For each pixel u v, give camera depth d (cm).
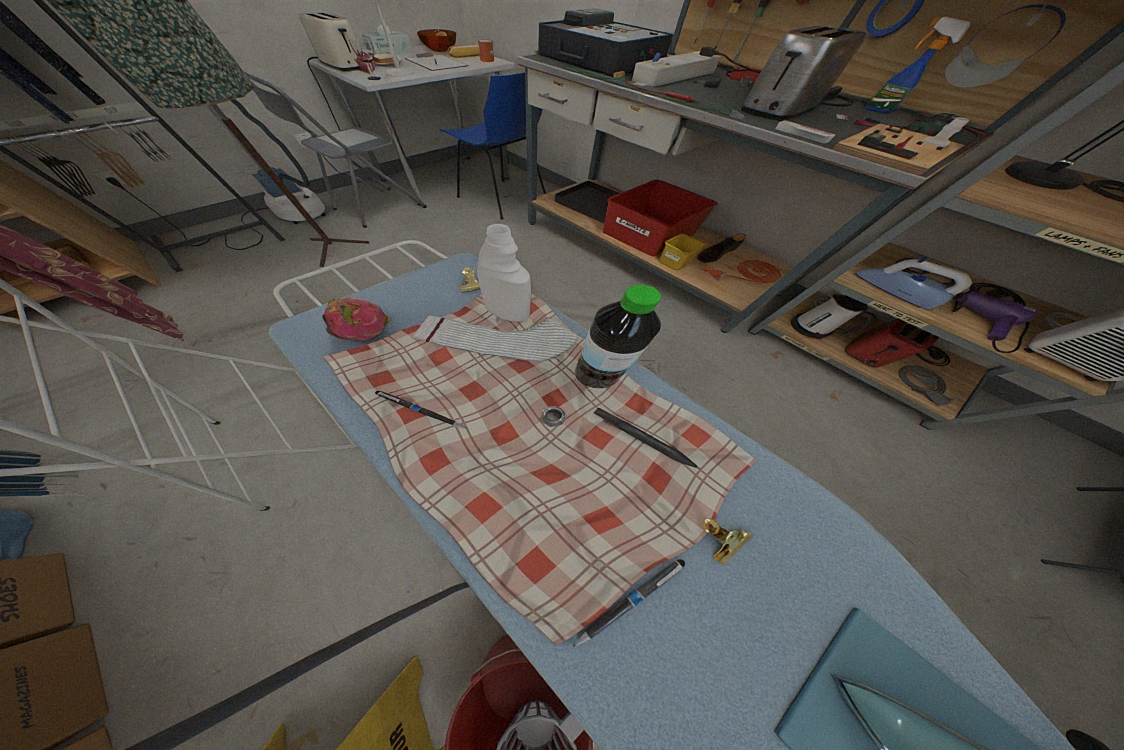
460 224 204.0
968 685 26.9
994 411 111.6
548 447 37.5
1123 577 92.5
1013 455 125.9
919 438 128.8
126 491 108.5
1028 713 26.0
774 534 33.0
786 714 25.4
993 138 96.5
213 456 69.3
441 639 89.3
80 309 153.9
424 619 91.7
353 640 16.0
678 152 115.3
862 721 24.6
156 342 144.2
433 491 34.2
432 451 36.8
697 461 37.0
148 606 91.5
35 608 85.0
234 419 124.4
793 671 27.0
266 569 97.3
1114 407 119.4
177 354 140.8
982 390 143.2
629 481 35.5
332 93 183.8
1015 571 103.1
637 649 27.5
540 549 31.5
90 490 108.4
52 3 82.1
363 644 88.2
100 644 86.6
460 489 34.5
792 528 33.4
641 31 117.1
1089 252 74.7
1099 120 83.8
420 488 34.4
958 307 103.4
